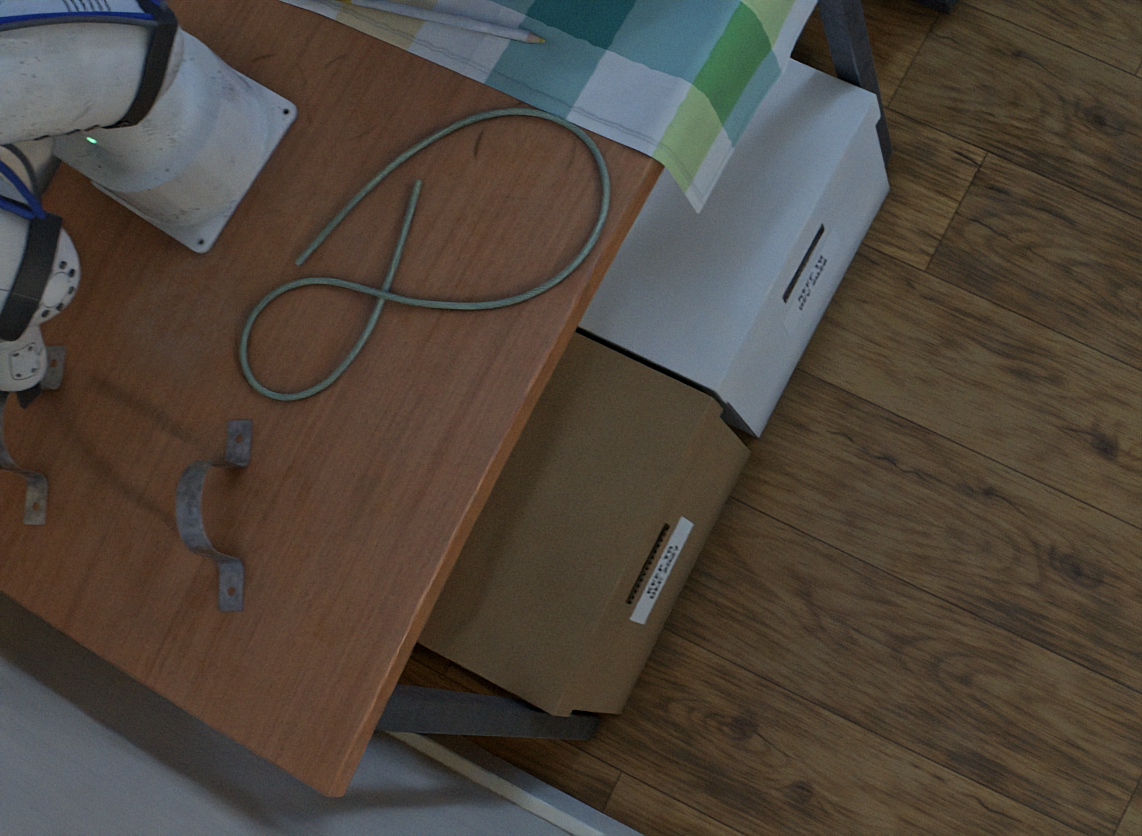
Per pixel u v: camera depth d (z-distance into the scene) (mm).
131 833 824
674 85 1035
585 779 1675
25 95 680
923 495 1726
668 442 1465
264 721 971
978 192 1781
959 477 1729
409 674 1692
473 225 1024
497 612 1439
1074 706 1690
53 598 982
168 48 771
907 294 1761
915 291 1762
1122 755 1682
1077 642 1701
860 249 1769
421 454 999
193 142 955
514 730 1399
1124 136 1792
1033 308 1759
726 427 1588
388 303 1015
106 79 736
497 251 1021
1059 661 1698
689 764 1679
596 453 1463
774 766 1679
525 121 1036
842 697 1691
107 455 998
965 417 1739
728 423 1735
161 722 1100
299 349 1010
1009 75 1804
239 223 1025
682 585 1702
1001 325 1756
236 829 951
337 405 1004
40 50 680
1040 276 1765
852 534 1719
